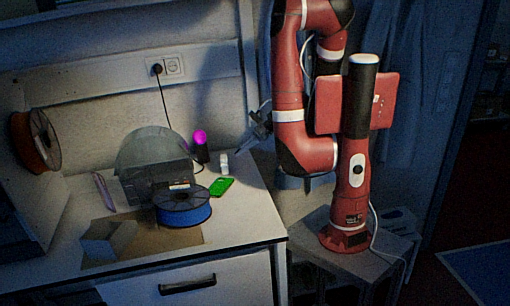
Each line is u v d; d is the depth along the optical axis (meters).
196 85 1.360
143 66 1.203
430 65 1.525
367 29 1.320
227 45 1.227
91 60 1.143
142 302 1.180
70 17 1.082
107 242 0.970
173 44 1.218
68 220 1.205
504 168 3.327
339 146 1.064
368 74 0.866
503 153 3.585
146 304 1.191
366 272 1.171
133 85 1.240
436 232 2.578
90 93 1.217
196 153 1.448
